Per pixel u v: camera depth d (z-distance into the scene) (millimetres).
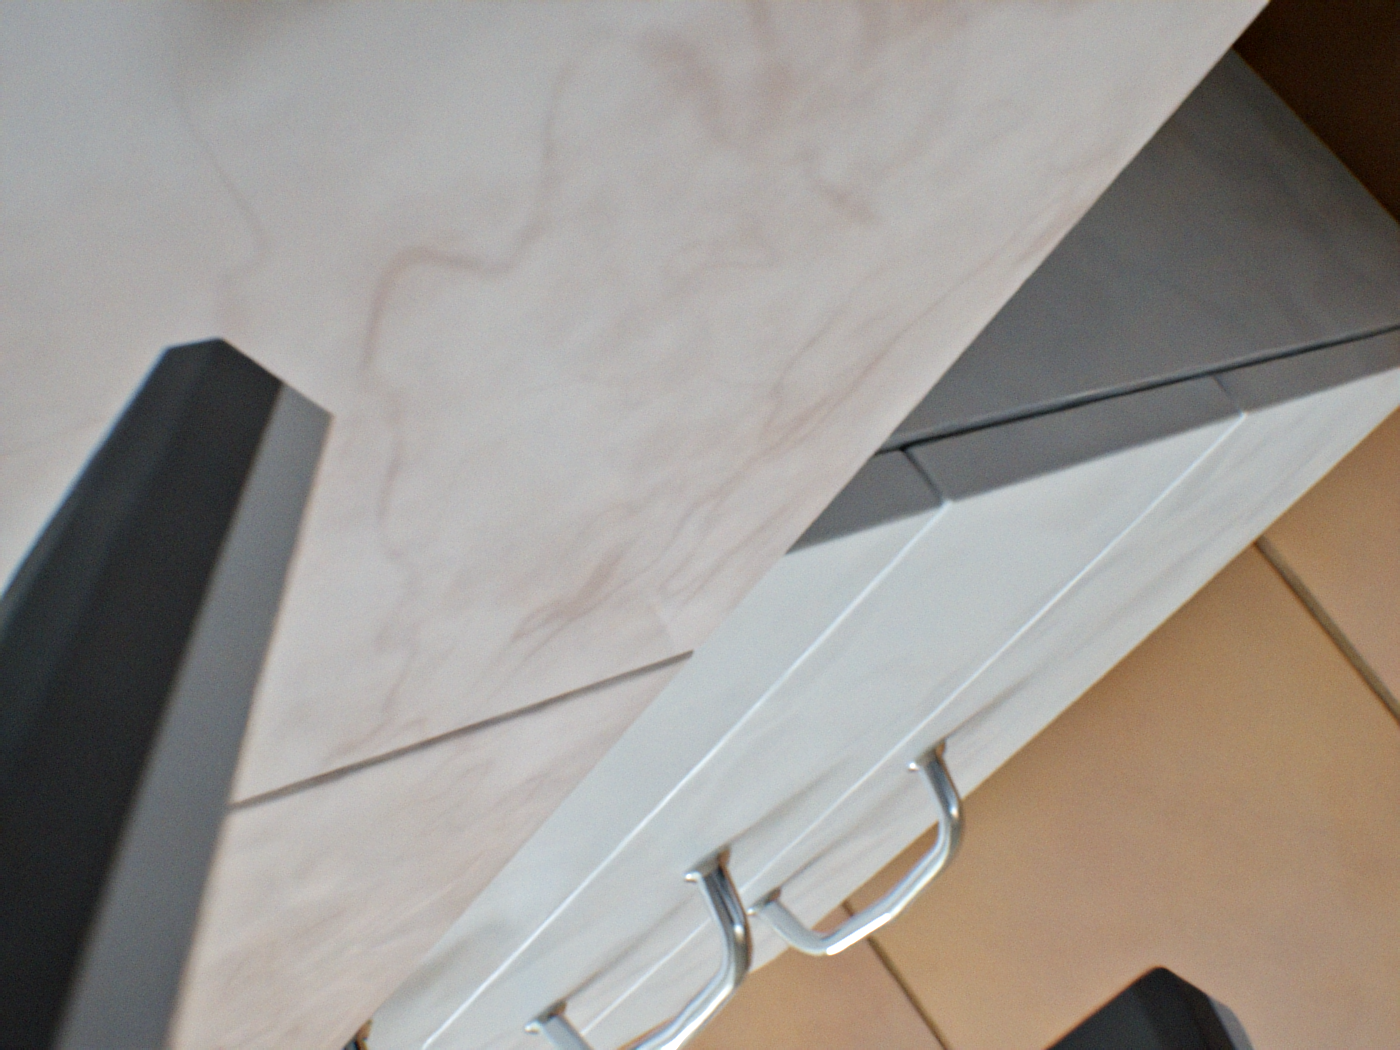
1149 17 149
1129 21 147
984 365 431
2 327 89
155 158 86
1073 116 157
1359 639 837
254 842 183
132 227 90
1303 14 807
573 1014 699
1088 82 152
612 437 153
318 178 97
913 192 149
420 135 99
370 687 167
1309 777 866
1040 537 470
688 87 113
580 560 173
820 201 140
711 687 382
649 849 496
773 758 495
